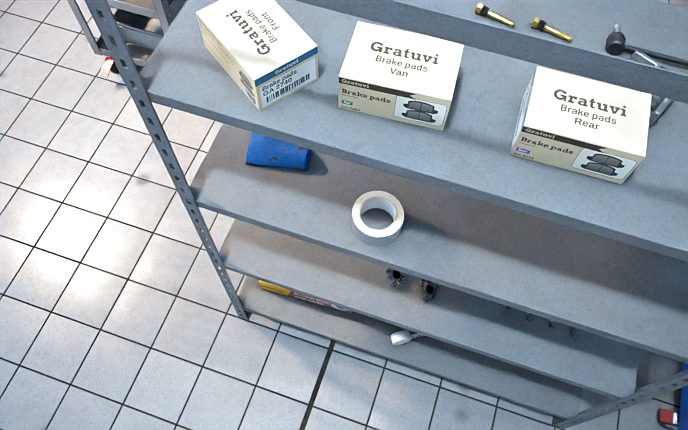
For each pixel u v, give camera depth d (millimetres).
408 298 1592
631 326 1176
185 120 2480
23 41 2665
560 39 1020
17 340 2041
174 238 2229
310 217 1277
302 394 1973
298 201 1294
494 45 628
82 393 1963
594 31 1030
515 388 1857
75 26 2712
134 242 2219
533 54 620
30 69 2592
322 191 1307
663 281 1221
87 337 2050
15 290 2124
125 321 2078
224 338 2056
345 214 1281
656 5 1061
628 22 1041
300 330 2074
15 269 2161
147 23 2533
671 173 898
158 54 990
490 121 937
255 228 1681
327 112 940
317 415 1943
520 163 902
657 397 1987
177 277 2157
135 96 972
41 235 2227
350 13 657
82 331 2059
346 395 1974
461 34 630
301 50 897
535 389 1856
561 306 1193
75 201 2294
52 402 1949
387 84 870
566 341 1544
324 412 1948
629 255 1247
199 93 953
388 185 1316
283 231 1273
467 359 1897
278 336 2062
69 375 1990
